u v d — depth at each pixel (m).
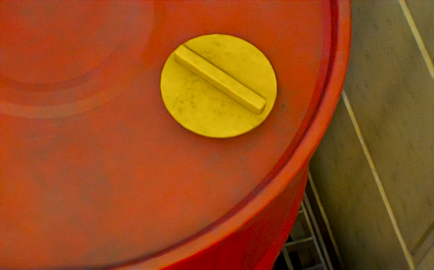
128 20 0.731
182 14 0.736
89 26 0.727
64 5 0.732
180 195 0.683
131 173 0.687
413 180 1.032
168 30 0.730
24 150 0.688
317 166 1.328
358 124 1.143
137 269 0.643
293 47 0.732
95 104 0.704
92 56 0.718
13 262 0.658
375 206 1.157
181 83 0.698
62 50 0.718
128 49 0.720
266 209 0.674
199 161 0.694
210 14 0.738
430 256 1.038
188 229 0.675
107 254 0.664
